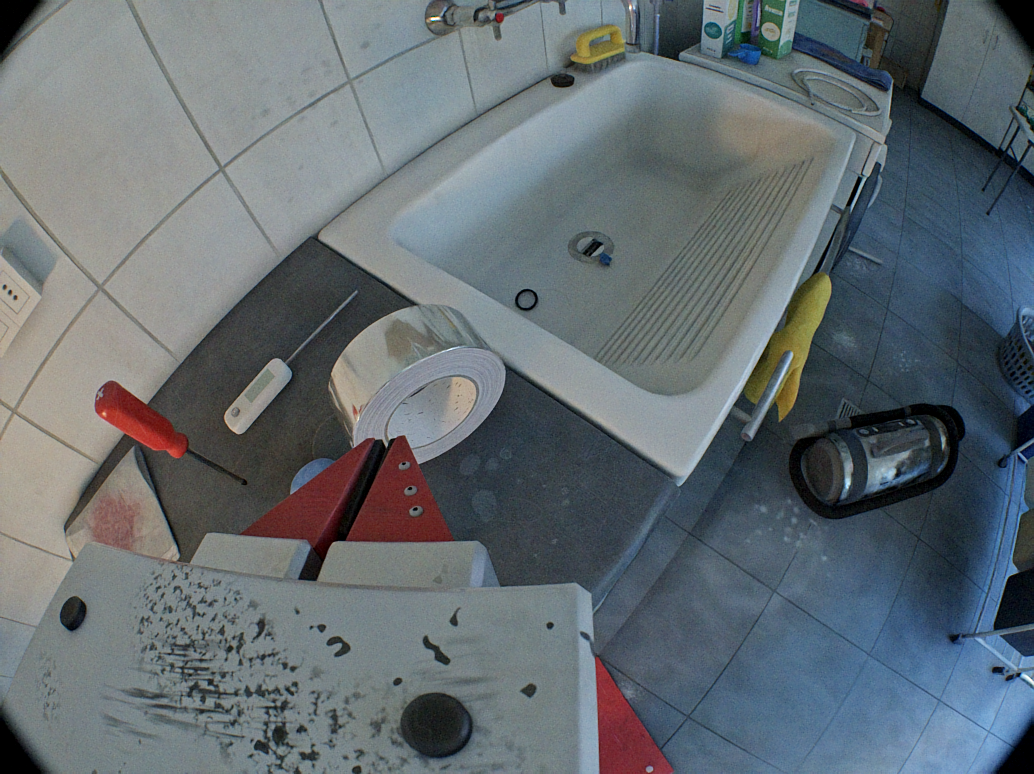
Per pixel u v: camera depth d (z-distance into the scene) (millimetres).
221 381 471
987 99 1645
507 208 731
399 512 78
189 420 451
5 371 268
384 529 75
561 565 336
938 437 879
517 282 824
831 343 1356
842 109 689
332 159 532
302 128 467
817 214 488
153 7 221
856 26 1381
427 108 599
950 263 1463
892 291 1427
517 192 727
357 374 292
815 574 1018
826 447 978
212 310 507
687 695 929
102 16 180
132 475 402
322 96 460
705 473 1216
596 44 738
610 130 831
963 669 716
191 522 386
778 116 657
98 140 265
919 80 2365
